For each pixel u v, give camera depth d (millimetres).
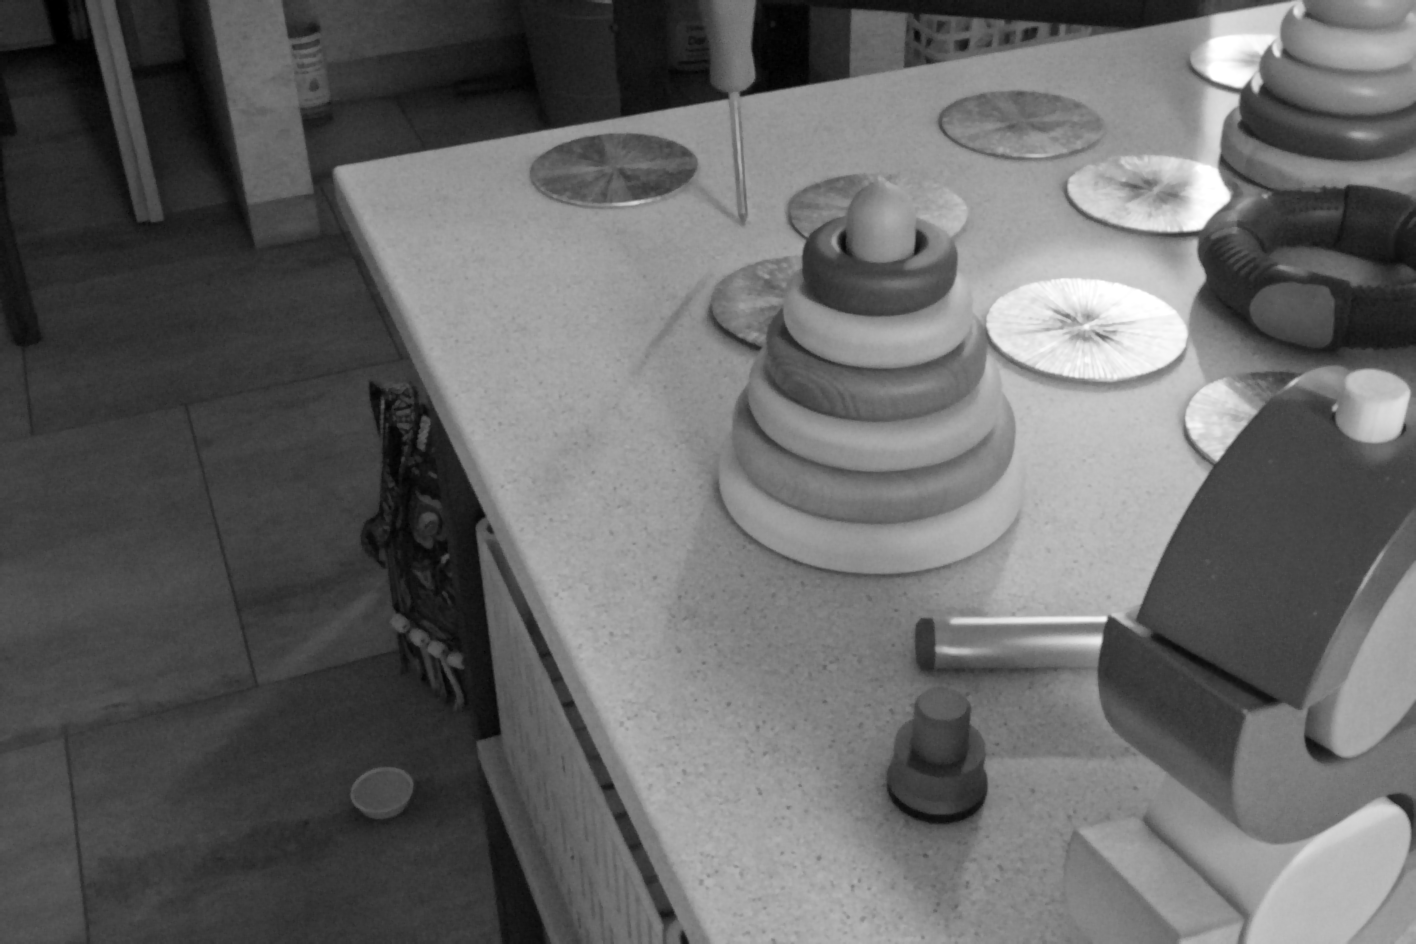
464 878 1579
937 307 694
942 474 704
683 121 1107
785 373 706
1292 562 389
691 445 799
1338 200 922
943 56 3056
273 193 2588
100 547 2007
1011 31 3177
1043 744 632
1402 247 906
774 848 593
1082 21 1596
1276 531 393
